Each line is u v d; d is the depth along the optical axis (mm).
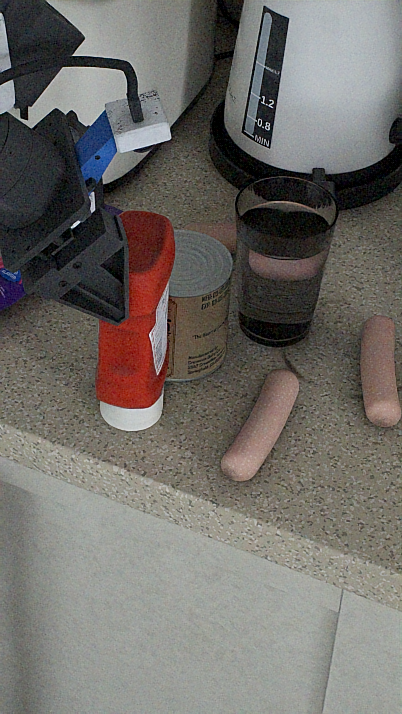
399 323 1361
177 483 1217
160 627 1406
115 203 1463
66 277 1074
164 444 1246
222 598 1344
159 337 1199
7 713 1604
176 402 1280
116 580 1392
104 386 1207
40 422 1257
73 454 1236
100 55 1369
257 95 1430
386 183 1477
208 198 1475
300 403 1286
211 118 1528
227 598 1341
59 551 1402
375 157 1464
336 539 1184
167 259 1157
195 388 1292
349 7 1357
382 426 1262
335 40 1374
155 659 1438
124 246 1067
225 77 1621
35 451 1253
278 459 1240
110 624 1436
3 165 1036
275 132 1437
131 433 1253
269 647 1357
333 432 1264
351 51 1383
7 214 1065
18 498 1382
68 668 1508
